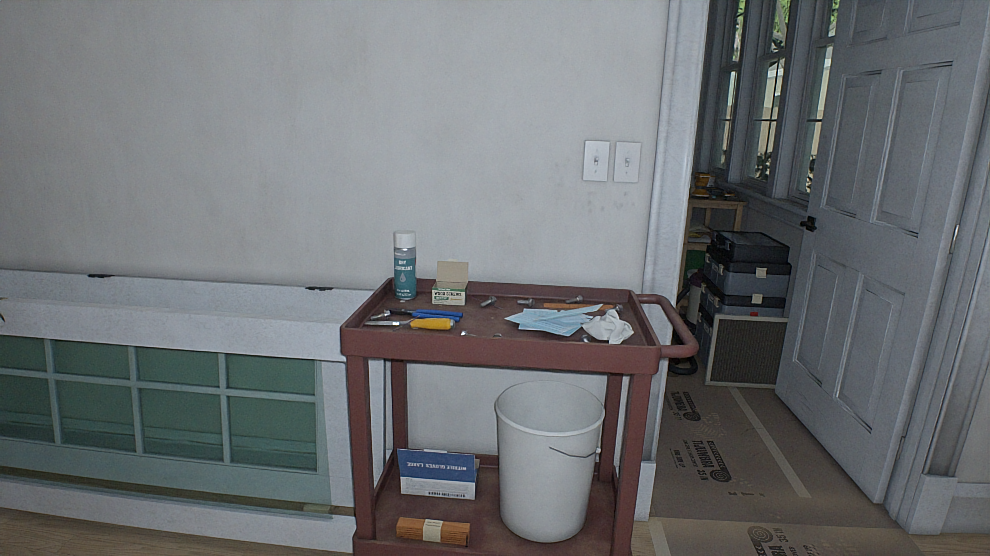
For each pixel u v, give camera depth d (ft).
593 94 5.195
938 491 5.892
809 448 7.791
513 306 5.376
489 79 5.235
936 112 5.806
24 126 5.730
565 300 5.604
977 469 5.891
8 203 5.989
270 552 5.631
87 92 5.576
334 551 5.693
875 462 6.573
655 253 5.494
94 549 5.496
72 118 5.663
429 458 5.482
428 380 6.129
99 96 5.577
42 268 6.170
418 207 5.620
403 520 5.143
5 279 6.109
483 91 5.269
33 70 5.558
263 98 5.452
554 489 4.895
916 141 6.101
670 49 4.969
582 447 4.839
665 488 6.878
